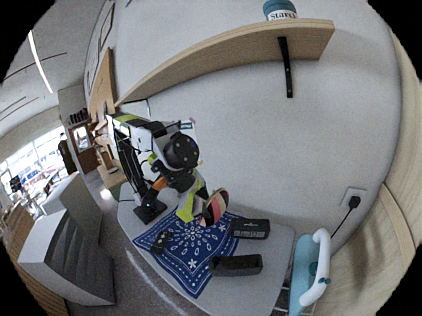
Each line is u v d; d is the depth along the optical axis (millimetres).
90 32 872
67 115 2571
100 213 1576
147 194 271
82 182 1333
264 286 219
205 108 450
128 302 526
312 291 115
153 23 365
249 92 337
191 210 247
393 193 94
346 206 260
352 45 91
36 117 1829
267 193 449
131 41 501
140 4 313
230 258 260
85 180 3071
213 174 573
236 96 366
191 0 233
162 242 385
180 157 211
